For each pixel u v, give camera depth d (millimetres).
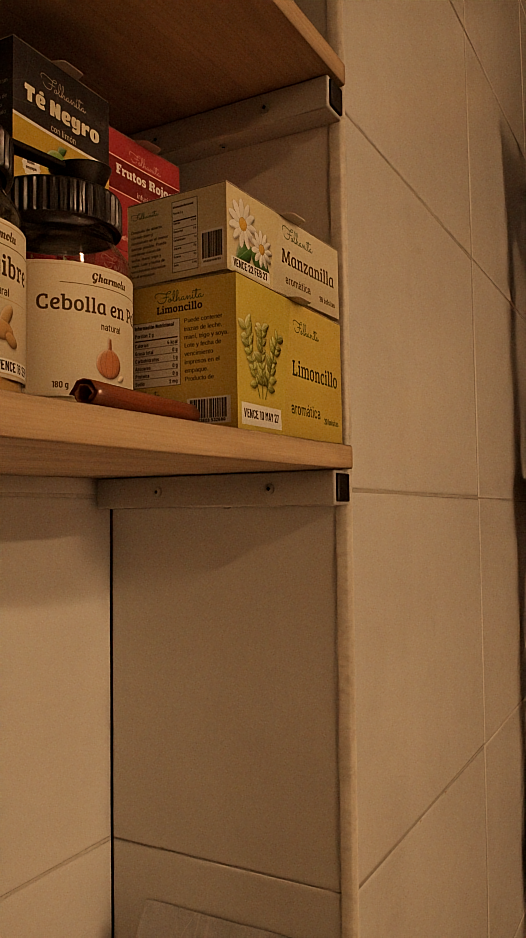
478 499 804
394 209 598
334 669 492
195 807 537
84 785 547
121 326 361
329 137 509
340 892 484
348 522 492
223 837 525
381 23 589
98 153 462
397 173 611
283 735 507
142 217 409
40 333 337
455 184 768
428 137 690
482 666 790
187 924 528
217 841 527
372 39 569
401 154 619
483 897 763
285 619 510
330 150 508
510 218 1016
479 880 752
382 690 537
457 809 692
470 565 761
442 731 659
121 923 563
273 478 494
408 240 626
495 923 804
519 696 953
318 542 501
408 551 597
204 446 340
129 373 368
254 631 521
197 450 335
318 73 489
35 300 338
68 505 544
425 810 614
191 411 361
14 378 296
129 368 368
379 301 560
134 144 495
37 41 449
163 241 401
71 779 536
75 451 301
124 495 551
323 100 488
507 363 960
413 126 651
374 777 518
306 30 452
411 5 660
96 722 561
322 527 500
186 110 532
